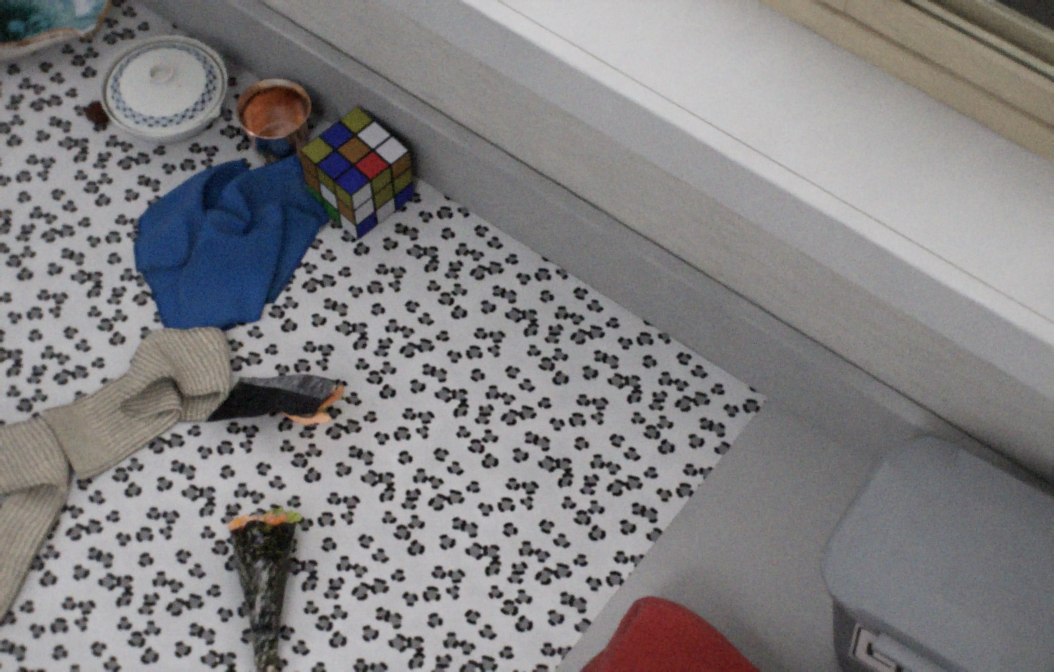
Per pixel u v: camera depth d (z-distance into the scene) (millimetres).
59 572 1698
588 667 1632
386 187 1845
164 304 1832
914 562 1500
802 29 1611
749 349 1738
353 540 1710
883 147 1550
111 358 1806
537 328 1819
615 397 1781
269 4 1890
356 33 1823
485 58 1673
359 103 1872
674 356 1802
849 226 1513
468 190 1858
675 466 1745
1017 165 1540
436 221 1880
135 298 1839
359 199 1823
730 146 1552
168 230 1852
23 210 1891
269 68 1939
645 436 1760
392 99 1831
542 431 1764
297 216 1867
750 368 1761
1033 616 1477
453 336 1815
